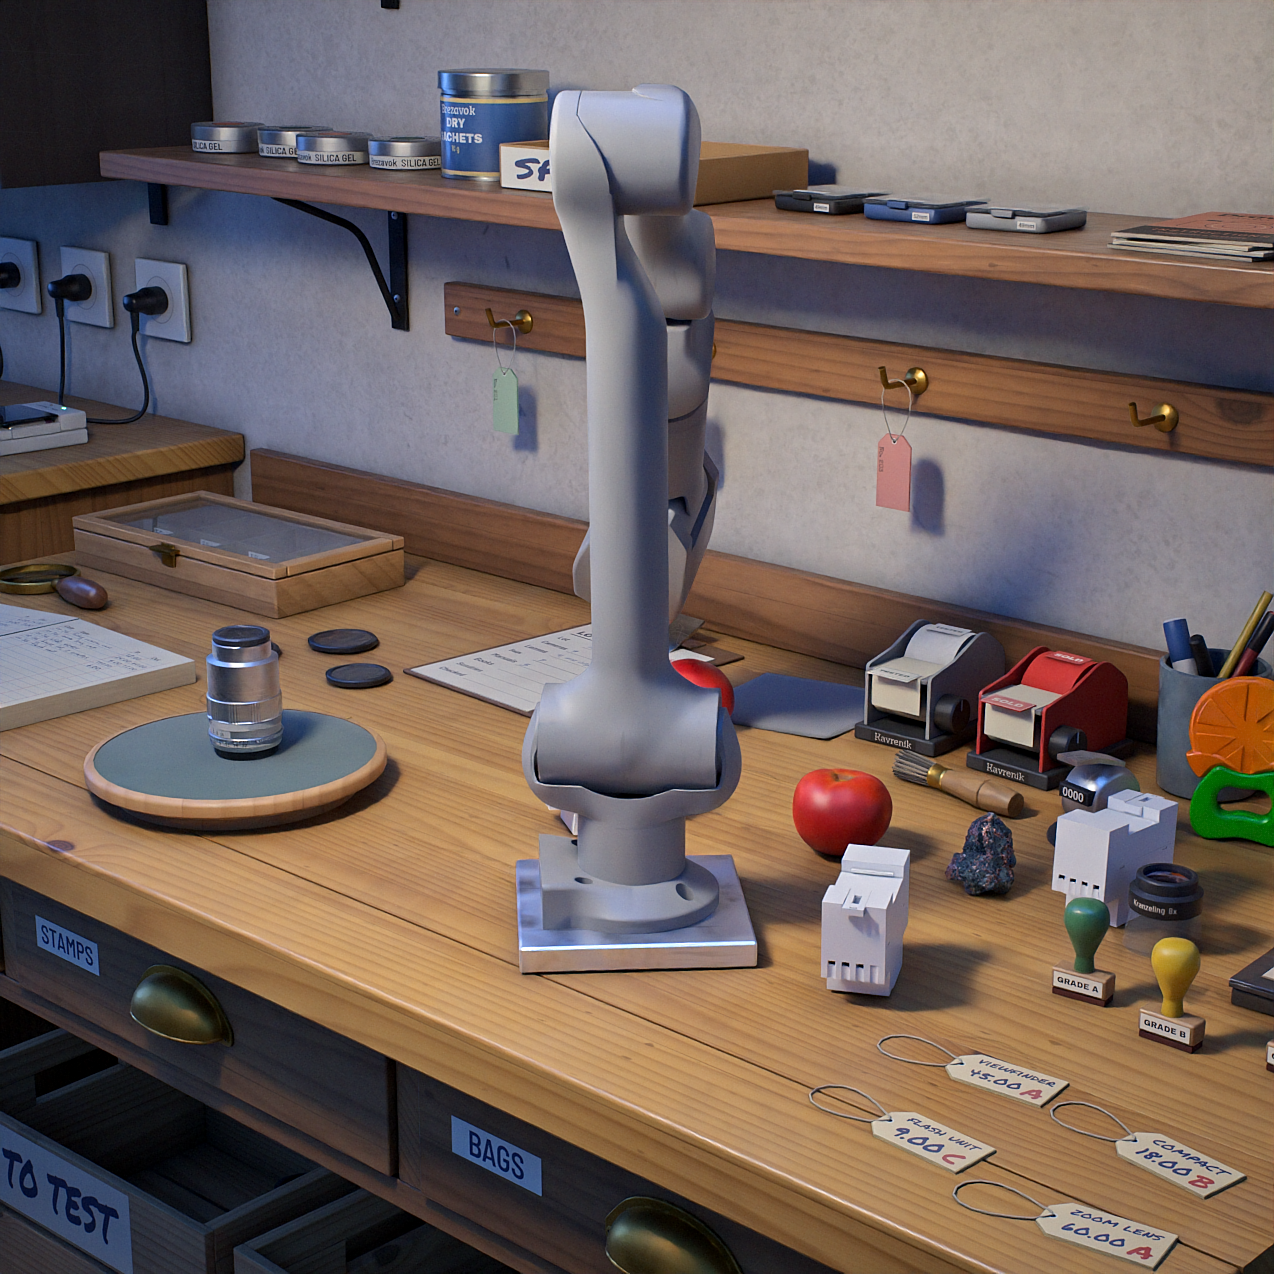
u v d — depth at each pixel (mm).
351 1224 1899
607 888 1357
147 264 2481
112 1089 2248
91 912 1507
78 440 2378
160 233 2472
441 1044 1282
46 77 2217
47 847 1528
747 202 1752
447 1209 1387
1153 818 1418
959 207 1620
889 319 1839
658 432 1280
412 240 2203
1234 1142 1153
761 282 1920
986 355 1772
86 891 1506
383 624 2033
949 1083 1210
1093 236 1542
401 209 1890
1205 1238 1068
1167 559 1712
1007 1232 1071
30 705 1763
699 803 1349
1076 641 1756
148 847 1524
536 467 2153
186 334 2464
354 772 1586
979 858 1446
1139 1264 1044
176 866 1493
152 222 2462
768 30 1860
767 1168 1127
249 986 1400
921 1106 1186
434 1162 1377
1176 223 1508
